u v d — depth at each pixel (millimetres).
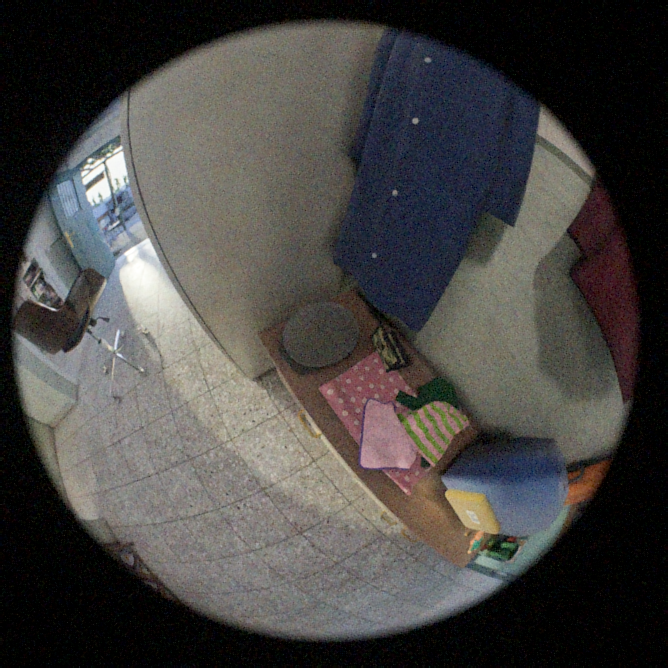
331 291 743
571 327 117
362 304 641
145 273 1318
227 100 82
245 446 699
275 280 512
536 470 89
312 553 389
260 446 713
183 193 187
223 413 772
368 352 532
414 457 344
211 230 283
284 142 214
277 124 172
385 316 626
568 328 125
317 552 395
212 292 397
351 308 624
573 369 115
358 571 304
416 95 74
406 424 395
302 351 460
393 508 279
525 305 214
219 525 407
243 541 379
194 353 929
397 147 185
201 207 232
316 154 268
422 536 211
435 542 187
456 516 233
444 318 422
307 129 206
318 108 166
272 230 378
